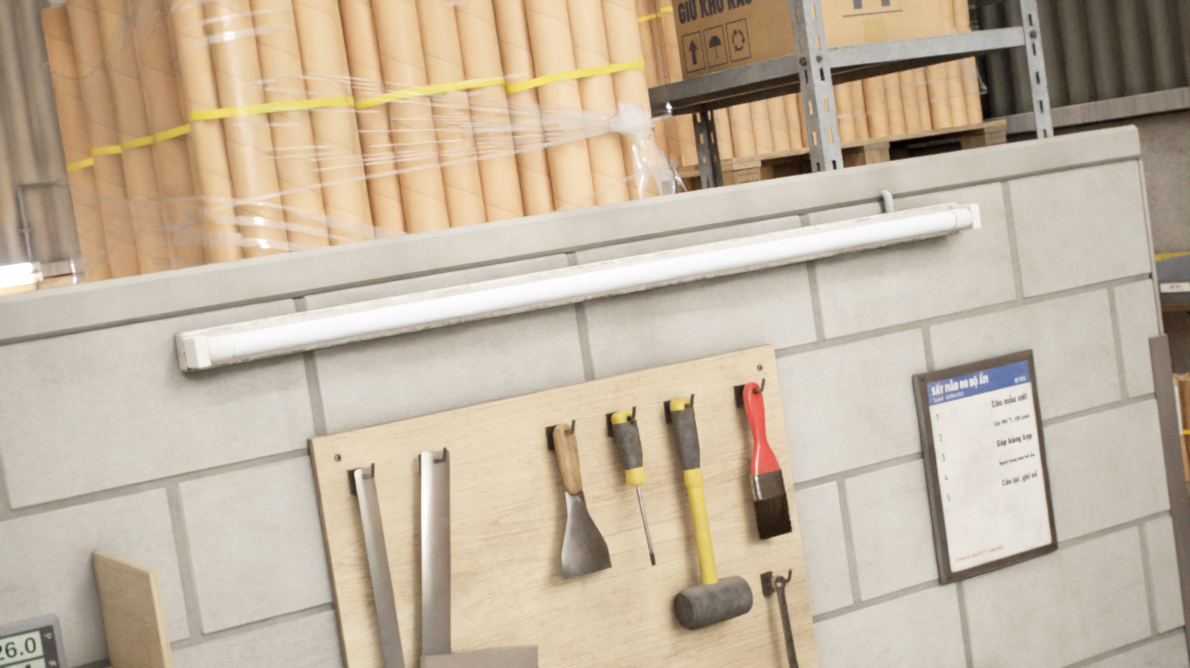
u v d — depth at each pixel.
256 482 2.283
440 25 2.725
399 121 2.707
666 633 2.560
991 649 2.882
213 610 2.254
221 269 2.263
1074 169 2.985
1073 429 2.972
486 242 2.445
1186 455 5.316
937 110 5.783
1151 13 5.476
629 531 2.531
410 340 2.390
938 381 2.815
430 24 2.723
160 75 2.752
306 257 2.319
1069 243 2.973
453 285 2.422
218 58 2.574
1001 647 2.892
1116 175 3.027
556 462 2.475
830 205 2.733
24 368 2.145
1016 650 2.908
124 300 2.203
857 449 2.754
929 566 2.821
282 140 2.609
